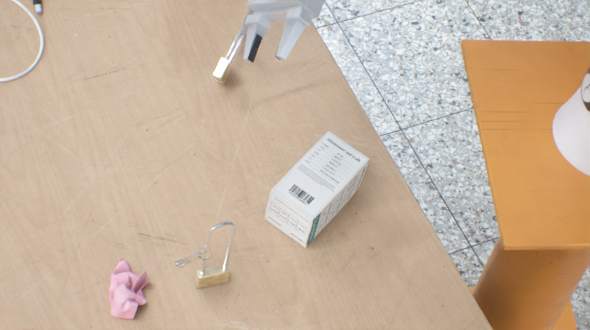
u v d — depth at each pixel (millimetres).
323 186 1835
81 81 1957
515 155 2006
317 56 2037
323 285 1833
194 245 1839
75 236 1823
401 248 1880
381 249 1874
